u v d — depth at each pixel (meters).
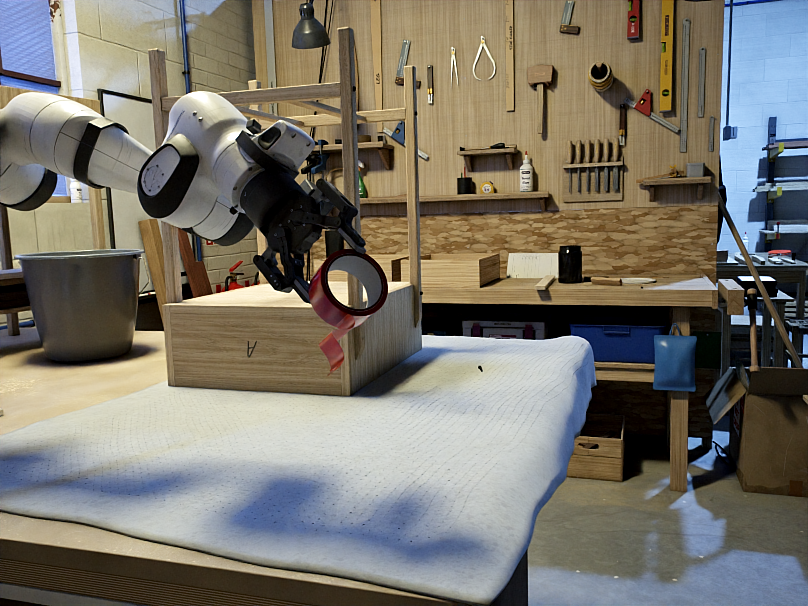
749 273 5.164
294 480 0.981
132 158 1.085
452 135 3.921
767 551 2.637
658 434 3.783
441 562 0.734
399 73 3.957
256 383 1.479
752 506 3.023
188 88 3.648
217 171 0.910
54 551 0.818
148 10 3.405
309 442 1.141
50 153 1.042
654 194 3.639
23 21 2.852
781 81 7.551
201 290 3.578
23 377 1.700
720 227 3.711
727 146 7.782
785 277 5.096
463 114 3.888
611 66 3.626
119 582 0.800
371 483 0.961
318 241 4.252
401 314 1.712
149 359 1.867
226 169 0.899
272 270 0.890
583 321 3.533
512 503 0.885
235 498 0.925
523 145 3.810
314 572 0.733
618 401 3.825
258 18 4.190
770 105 7.609
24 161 1.121
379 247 4.136
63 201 3.011
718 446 3.766
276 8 4.147
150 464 1.064
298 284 0.866
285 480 0.982
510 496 0.901
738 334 5.691
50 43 2.978
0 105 1.839
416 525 0.827
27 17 2.870
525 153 3.754
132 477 1.013
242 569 0.746
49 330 1.817
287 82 4.184
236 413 1.321
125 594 0.799
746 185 7.773
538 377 1.503
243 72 4.206
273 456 1.080
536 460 1.044
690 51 3.507
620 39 3.597
